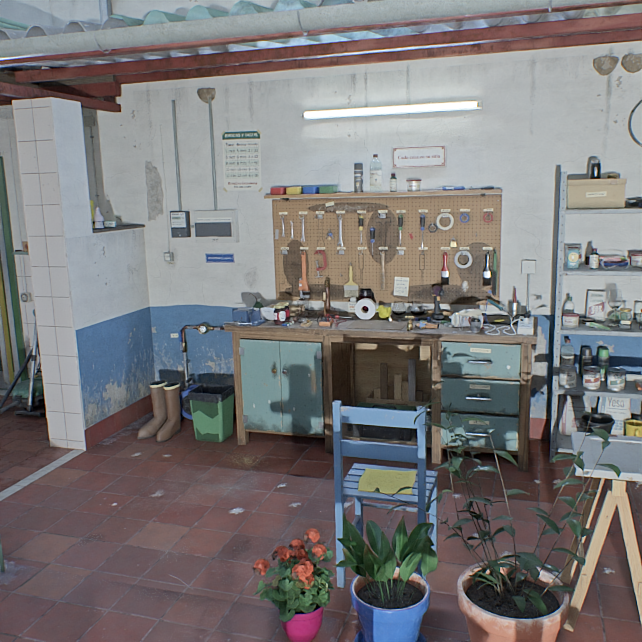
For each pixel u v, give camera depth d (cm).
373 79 459.2
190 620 283.4
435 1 214.7
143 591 304.9
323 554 268.1
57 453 470.1
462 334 409.4
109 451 471.0
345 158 475.4
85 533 358.4
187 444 480.0
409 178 464.7
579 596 266.0
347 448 290.0
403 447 282.2
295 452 459.9
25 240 570.7
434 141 455.0
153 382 504.0
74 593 304.9
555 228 442.6
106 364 493.9
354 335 430.2
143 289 536.9
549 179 438.0
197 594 301.5
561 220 402.1
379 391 485.7
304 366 447.7
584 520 293.8
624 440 280.5
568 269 411.9
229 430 491.3
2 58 271.5
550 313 453.9
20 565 329.2
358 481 307.7
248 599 296.8
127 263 514.9
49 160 437.9
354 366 500.3
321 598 260.9
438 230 463.3
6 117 552.9
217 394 498.6
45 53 264.3
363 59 450.4
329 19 226.7
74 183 453.4
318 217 479.0
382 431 444.7
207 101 495.3
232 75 488.5
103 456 462.4
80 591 306.3
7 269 580.1
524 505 375.7
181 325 541.2
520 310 449.6
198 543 345.0
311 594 262.4
